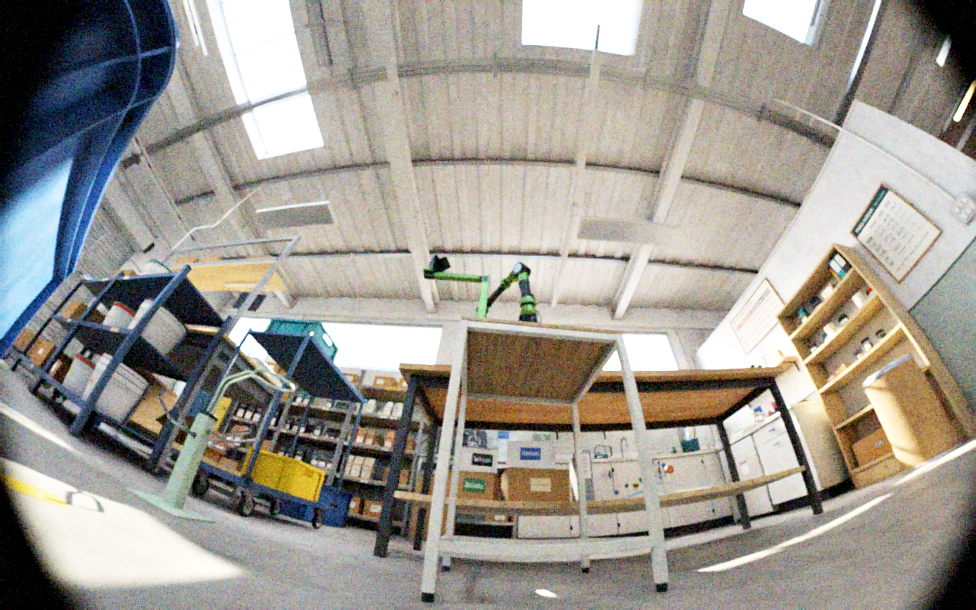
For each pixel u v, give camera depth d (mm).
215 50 1926
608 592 517
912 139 834
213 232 4047
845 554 253
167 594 124
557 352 1021
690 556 856
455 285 4962
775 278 2654
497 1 1998
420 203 3785
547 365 1091
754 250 3975
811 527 630
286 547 608
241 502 871
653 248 4154
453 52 2375
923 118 1437
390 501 1072
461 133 3082
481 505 1082
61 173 66
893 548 163
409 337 4795
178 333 1093
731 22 1751
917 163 849
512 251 4400
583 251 4288
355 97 2684
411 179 2738
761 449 2144
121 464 558
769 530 956
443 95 2753
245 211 3782
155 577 137
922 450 623
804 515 1025
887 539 203
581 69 2134
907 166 934
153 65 73
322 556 646
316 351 1490
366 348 4630
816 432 1679
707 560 688
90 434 678
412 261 4580
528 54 2400
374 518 2535
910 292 1068
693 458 2792
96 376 655
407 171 2666
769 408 2623
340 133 3000
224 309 5052
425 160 3306
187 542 290
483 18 2121
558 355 1035
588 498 1122
